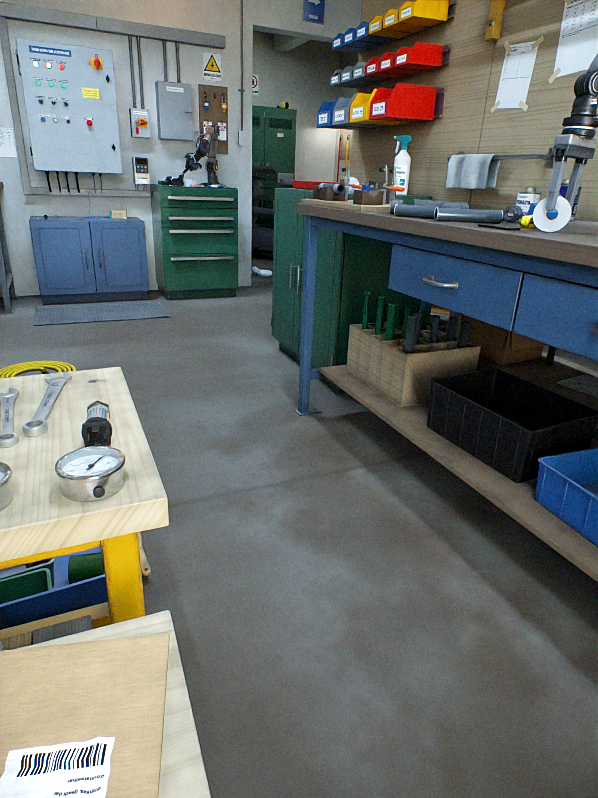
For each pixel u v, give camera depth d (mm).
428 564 1420
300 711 1013
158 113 4023
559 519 1273
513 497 1355
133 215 4288
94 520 505
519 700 1053
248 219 4688
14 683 434
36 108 3544
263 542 1477
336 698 1041
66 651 466
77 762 378
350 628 1206
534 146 1812
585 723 1013
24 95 3492
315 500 1681
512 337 2299
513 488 1396
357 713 1014
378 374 1987
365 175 2807
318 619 1226
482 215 1337
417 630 1208
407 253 1450
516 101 1857
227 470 1831
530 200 1666
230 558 1410
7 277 3865
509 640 1192
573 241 968
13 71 3618
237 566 1382
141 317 3695
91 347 3040
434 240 1336
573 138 1060
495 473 1465
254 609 1247
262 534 1510
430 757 941
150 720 410
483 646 1174
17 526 477
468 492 1762
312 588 1319
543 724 1008
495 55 1918
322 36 4388
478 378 1765
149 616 512
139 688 435
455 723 1003
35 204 3979
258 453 1953
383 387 1967
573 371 2321
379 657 1135
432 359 1854
